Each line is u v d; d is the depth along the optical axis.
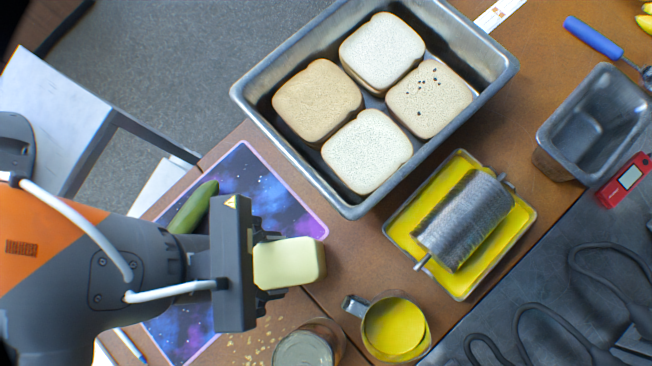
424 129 0.528
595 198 0.527
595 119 0.543
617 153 0.437
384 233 0.479
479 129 0.555
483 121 0.557
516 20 0.591
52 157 0.550
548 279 0.507
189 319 0.514
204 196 0.513
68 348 0.215
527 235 0.520
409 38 0.543
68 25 1.685
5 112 0.536
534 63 0.574
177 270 0.310
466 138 0.553
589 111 0.542
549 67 0.572
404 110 0.535
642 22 0.563
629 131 0.446
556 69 0.570
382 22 0.547
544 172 0.526
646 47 0.574
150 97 1.575
